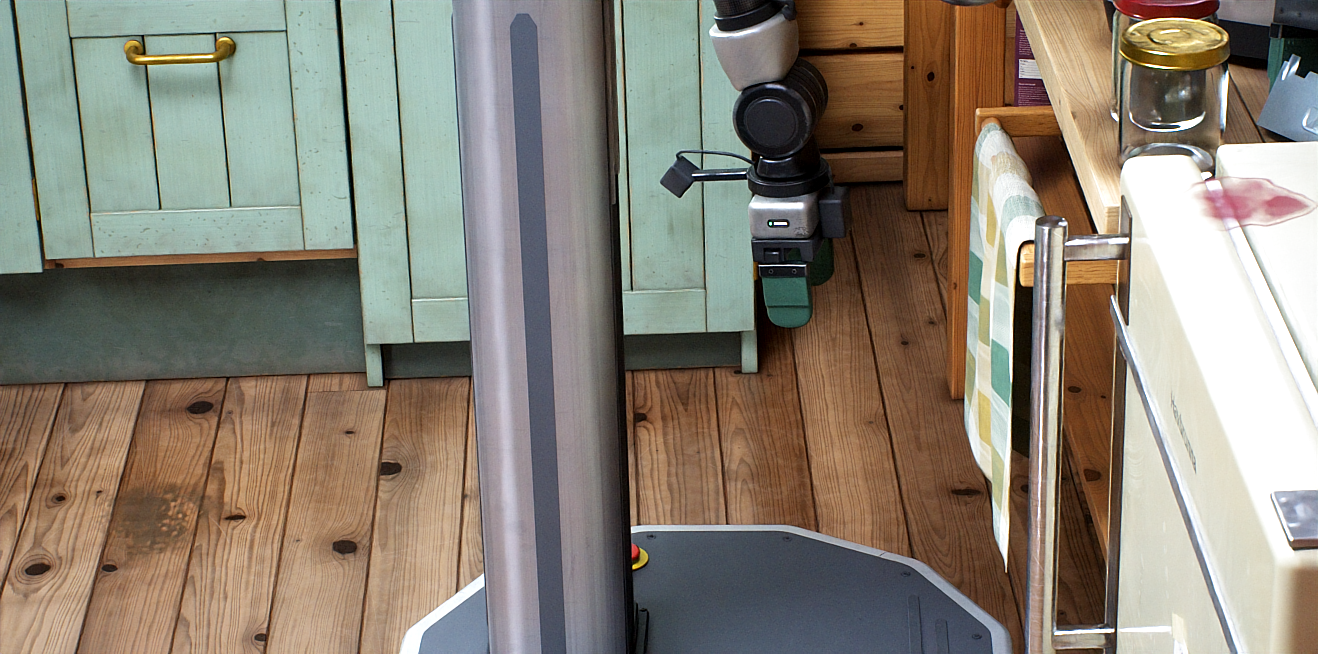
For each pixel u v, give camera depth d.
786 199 2.754
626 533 2.680
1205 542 1.919
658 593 2.843
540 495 2.570
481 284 2.502
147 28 3.595
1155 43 2.238
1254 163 2.162
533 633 2.625
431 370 3.828
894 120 4.290
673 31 3.617
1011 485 3.555
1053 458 2.233
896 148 4.326
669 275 3.745
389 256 3.720
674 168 2.808
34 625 3.339
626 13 3.607
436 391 3.798
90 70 3.618
